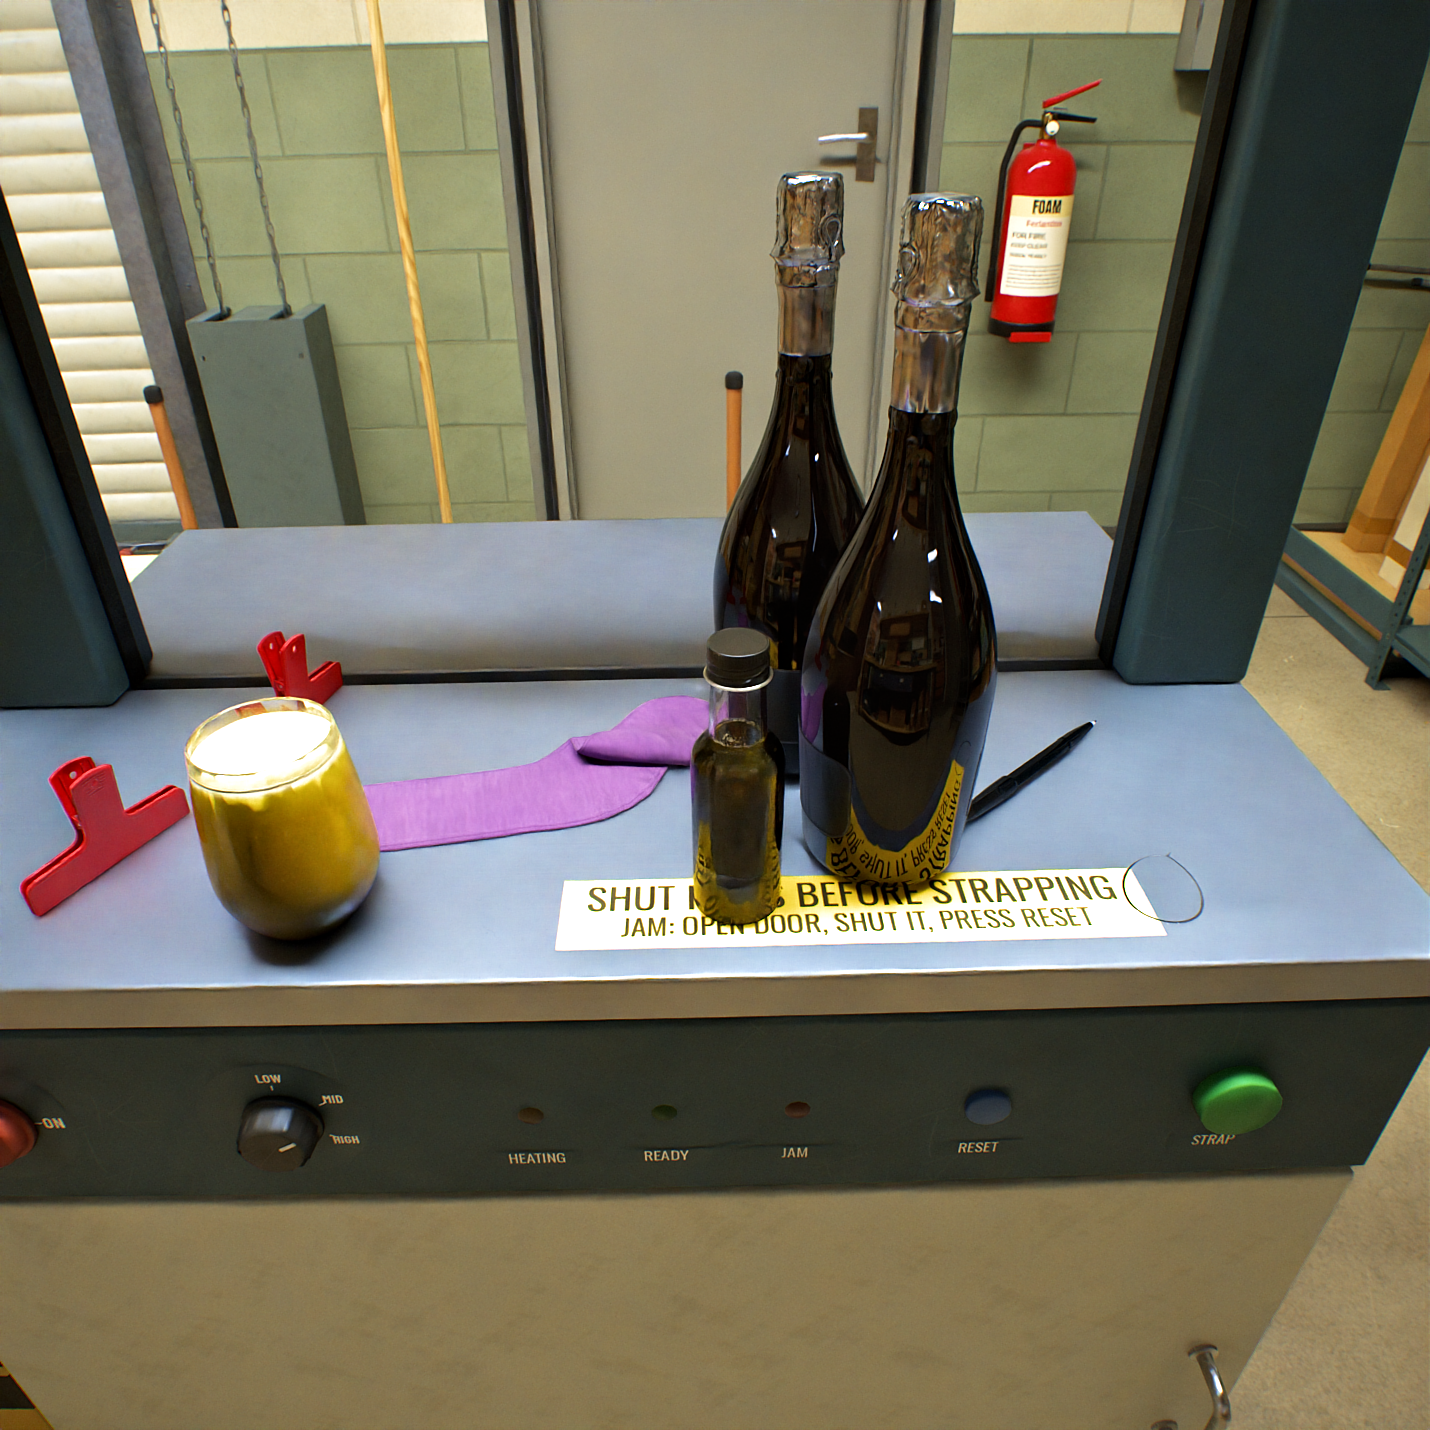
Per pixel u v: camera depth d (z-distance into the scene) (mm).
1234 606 672
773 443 535
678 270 2482
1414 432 2456
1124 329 2479
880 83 2278
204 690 719
